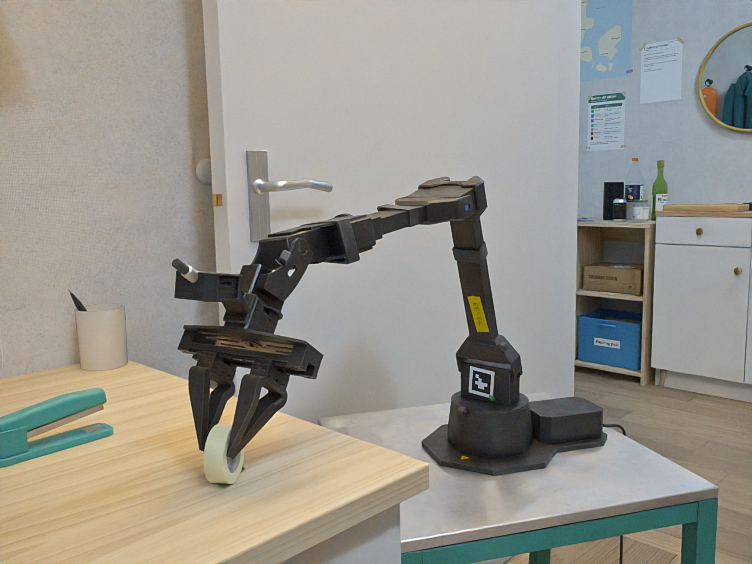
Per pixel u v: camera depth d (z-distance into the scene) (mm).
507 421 1056
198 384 666
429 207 892
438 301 1548
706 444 2663
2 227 1045
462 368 1117
